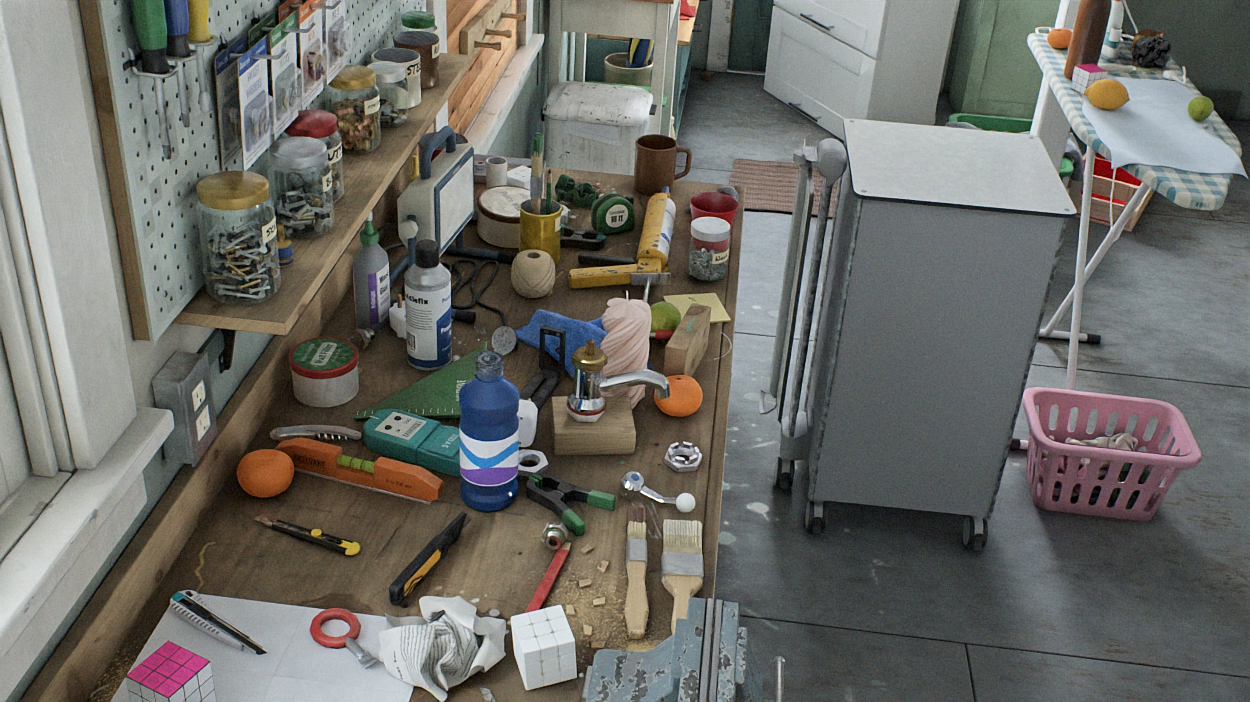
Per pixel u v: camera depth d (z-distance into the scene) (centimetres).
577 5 381.5
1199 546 305.3
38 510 119.2
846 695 256.7
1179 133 295.8
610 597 145.9
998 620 278.6
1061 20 378.8
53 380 119.0
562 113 365.4
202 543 149.5
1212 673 268.9
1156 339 391.8
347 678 132.7
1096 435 323.0
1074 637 275.4
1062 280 422.6
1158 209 478.6
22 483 122.9
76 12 116.1
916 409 282.1
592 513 158.8
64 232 114.3
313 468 161.2
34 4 105.6
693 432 175.4
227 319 142.1
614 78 461.1
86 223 118.1
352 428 171.2
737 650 122.4
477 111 300.9
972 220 258.0
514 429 153.4
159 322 135.2
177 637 136.2
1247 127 563.1
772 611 276.6
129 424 131.5
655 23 381.7
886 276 266.1
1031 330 269.5
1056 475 306.6
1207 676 267.7
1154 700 260.8
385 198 220.1
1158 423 318.9
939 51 501.9
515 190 224.3
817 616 276.1
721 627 125.0
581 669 135.9
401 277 208.5
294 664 133.9
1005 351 272.7
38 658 121.8
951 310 268.8
